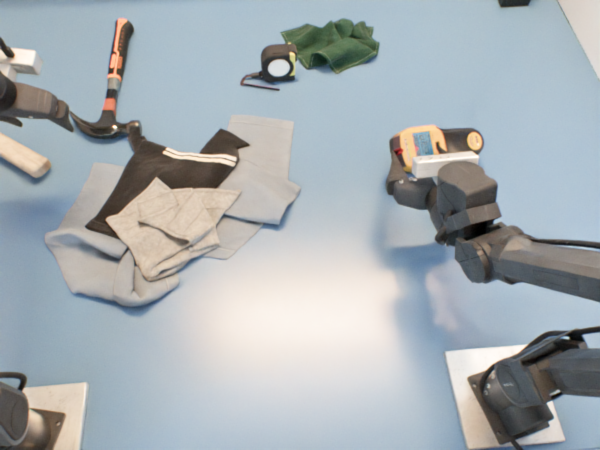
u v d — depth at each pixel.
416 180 0.773
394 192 0.791
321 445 0.726
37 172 0.928
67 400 0.742
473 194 0.627
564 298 0.846
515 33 1.176
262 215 0.892
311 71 1.105
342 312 0.827
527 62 1.128
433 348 0.800
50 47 1.128
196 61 1.114
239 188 0.922
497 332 0.815
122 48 1.092
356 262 0.874
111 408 0.748
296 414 0.747
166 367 0.779
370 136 1.015
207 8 1.204
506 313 0.831
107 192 0.932
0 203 0.922
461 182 0.642
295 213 0.922
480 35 1.171
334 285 0.851
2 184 0.943
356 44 1.096
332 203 0.934
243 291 0.843
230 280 0.853
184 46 1.138
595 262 0.481
